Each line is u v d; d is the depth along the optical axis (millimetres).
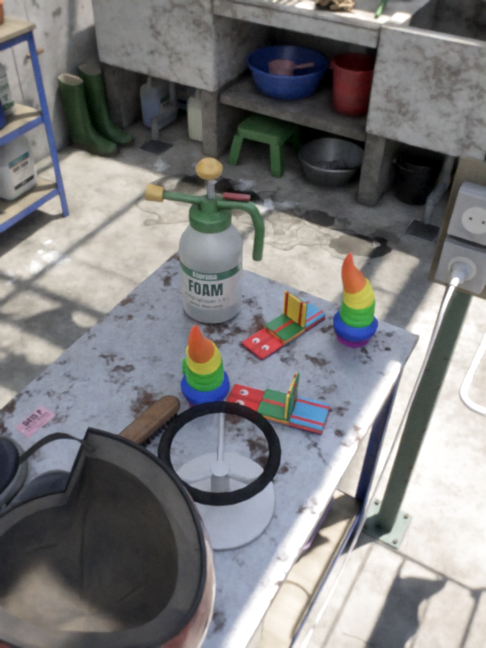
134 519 719
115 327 1259
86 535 739
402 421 1202
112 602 717
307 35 3337
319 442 1063
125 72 3423
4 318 2447
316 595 1481
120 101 3475
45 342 2355
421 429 1491
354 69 3001
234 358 1202
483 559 1759
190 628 553
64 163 3311
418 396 1432
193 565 575
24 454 629
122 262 2709
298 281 2631
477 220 1049
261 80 3037
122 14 3090
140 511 707
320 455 1045
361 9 2705
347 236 2864
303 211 3010
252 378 1166
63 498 734
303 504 978
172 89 3383
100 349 1215
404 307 2522
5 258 2720
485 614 1649
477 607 1662
